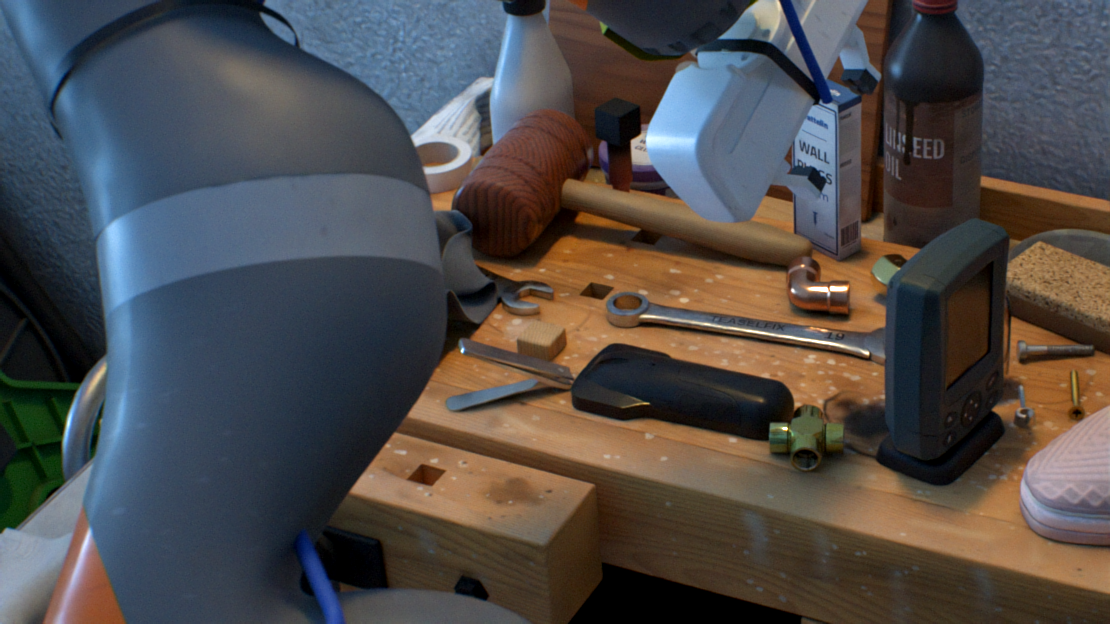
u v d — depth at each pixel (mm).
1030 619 1531
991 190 1927
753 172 1465
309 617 885
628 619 2151
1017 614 1534
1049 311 1734
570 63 2031
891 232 1882
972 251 1538
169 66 923
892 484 1593
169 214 898
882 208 1979
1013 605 1531
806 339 1728
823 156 1791
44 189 2454
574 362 1722
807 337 1730
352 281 901
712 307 1780
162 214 899
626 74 2013
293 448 885
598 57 2019
